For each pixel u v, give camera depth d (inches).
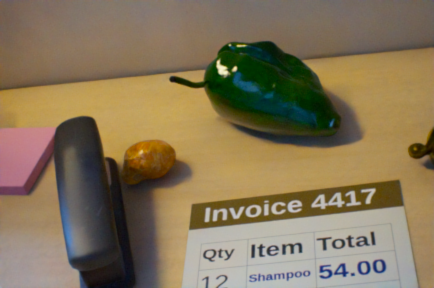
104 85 28.59
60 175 21.20
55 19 27.75
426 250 19.17
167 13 26.91
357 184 21.57
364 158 22.36
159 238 21.59
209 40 27.36
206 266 20.31
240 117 23.48
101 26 27.65
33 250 22.32
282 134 23.32
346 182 21.73
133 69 28.66
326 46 26.81
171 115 26.15
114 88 28.27
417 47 26.29
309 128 22.69
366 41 26.44
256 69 23.09
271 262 19.93
